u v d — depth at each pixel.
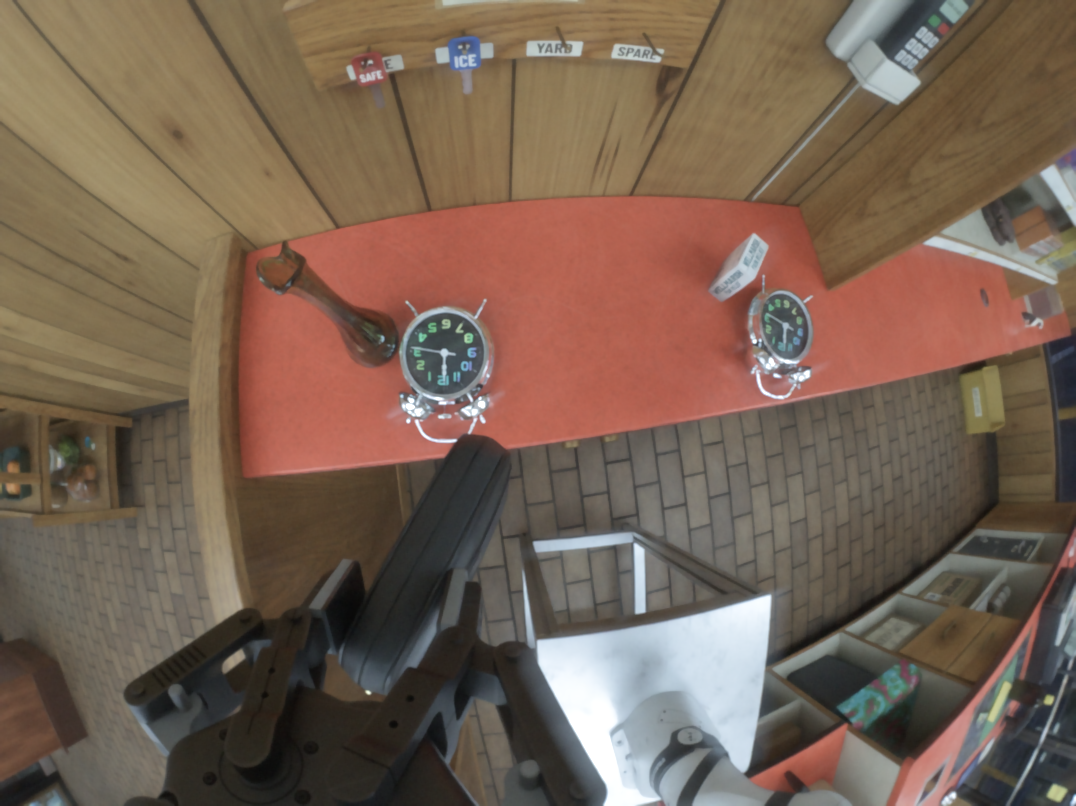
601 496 1.353
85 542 1.136
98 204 0.256
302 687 0.079
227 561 0.367
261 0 0.157
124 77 0.145
